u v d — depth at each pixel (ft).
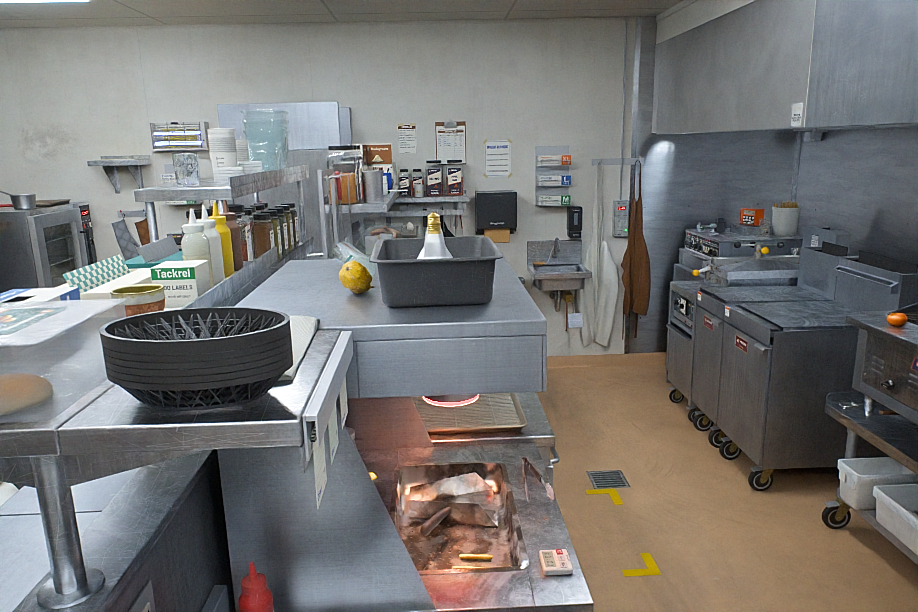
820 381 10.965
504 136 16.788
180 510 3.778
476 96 16.535
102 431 2.610
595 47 16.393
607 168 17.072
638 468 12.535
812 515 10.846
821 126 9.595
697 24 13.884
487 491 6.345
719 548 10.034
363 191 10.135
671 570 9.549
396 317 4.166
